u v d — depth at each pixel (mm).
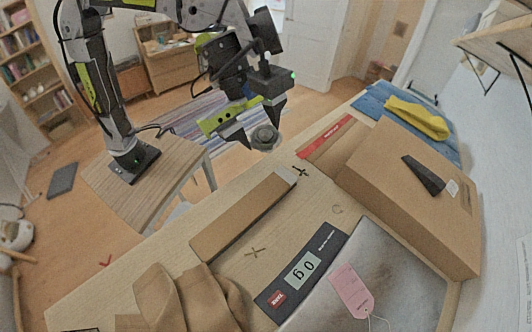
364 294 193
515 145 217
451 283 210
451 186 303
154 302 187
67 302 146
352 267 223
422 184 304
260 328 191
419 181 310
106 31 1406
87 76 205
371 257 233
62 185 1090
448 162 366
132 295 193
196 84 2551
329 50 2076
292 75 182
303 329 167
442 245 216
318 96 2502
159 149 473
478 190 320
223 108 258
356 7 1998
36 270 592
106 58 230
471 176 386
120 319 157
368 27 2585
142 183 407
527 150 169
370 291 197
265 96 188
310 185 370
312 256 251
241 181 365
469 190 299
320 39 2030
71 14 120
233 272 246
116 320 153
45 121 1198
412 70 1488
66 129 1493
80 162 1361
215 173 1436
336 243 262
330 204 341
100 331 138
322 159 421
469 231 223
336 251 251
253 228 300
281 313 189
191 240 256
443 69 1206
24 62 772
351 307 182
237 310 193
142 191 391
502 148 270
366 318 171
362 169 321
